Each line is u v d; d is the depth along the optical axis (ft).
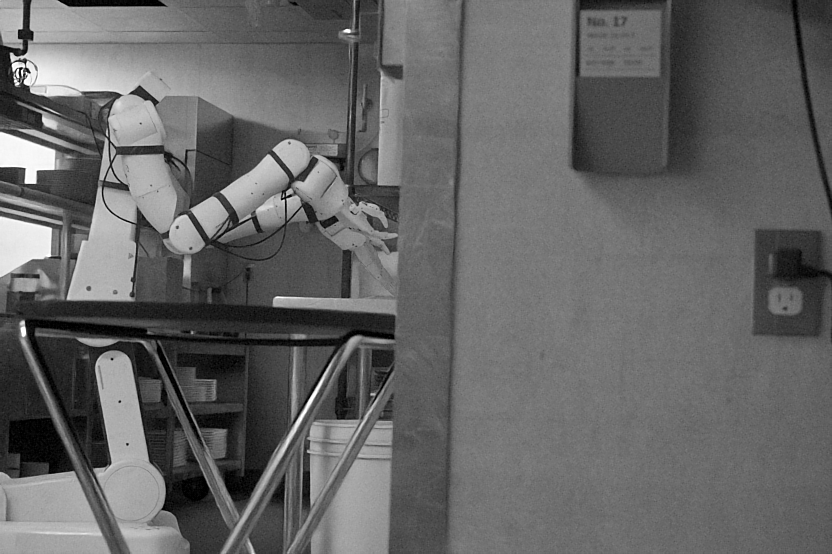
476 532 5.877
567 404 5.845
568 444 5.836
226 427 27.879
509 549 5.853
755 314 5.731
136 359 27.118
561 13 5.927
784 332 5.710
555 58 5.922
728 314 5.762
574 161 5.836
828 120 5.738
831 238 5.714
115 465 12.227
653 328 5.806
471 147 5.958
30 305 6.571
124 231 12.359
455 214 5.955
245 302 30.726
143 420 12.421
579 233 5.871
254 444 30.543
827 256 5.713
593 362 5.837
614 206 5.854
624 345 5.820
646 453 5.786
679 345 5.786
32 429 20.990
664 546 5.757
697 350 5.774
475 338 5.917
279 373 30.533
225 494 7.974
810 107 5.611
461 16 5.992
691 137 5.819
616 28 5.723
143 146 11.794
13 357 18.540
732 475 5.729
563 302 5.867
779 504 5.695
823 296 5.708
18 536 11.686
